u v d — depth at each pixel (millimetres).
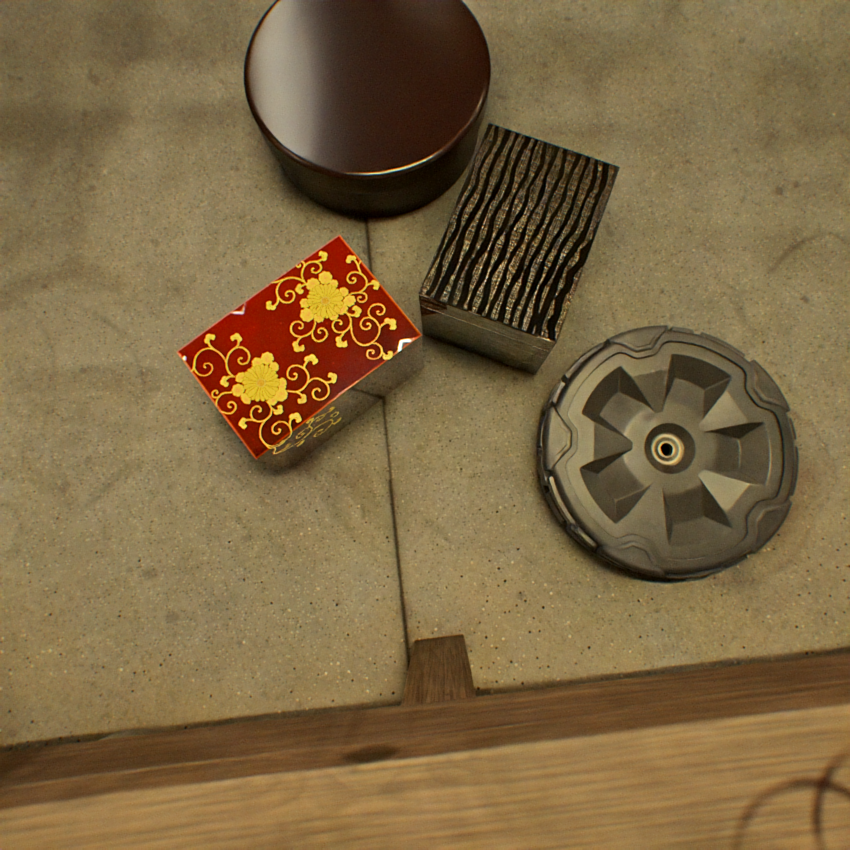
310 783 293
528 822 290
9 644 684
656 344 671
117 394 732
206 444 722
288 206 774
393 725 348
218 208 773
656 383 669
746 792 293
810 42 815
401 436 725
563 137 791
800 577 699
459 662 555
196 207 773
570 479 648
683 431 670
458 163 741
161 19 818
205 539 704
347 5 701
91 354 740
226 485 715
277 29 695
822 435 727
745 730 297
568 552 703
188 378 736
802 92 803
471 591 696
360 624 689
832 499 714
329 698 676
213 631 687
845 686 326
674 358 675
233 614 690
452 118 677
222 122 793
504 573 699
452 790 293
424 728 338
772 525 638
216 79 804
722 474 657
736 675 370
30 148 786
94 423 726
